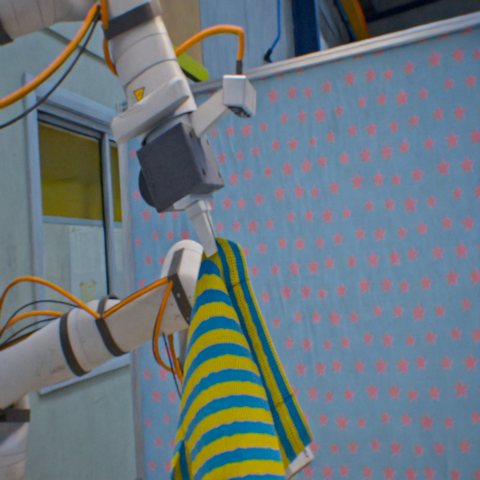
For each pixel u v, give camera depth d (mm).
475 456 1331
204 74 4308
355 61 1450
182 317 961
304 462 1033
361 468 1430
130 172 1698
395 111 1411
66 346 1000
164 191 617
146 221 1675
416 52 1394
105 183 3069
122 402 3009
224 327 645
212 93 1600
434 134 1375
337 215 1462
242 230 1560
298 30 7353
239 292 671
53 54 2685
